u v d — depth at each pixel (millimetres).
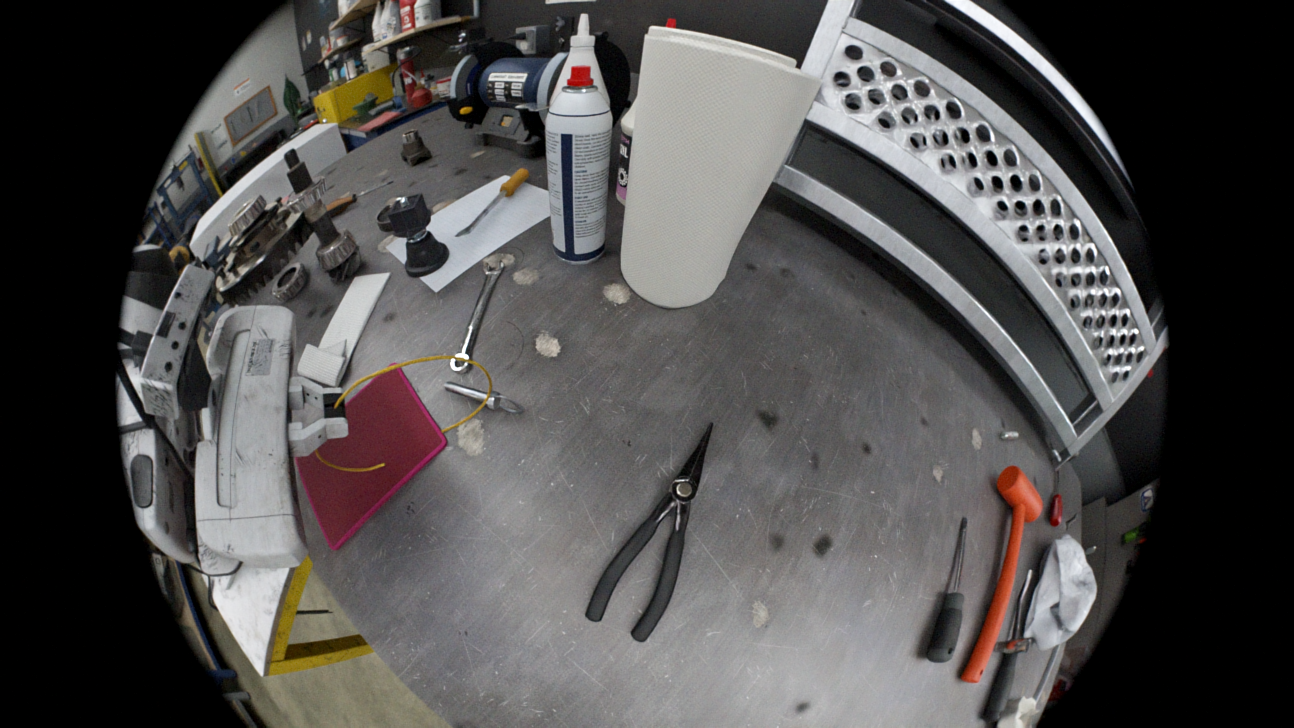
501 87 448
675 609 226
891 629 215
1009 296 458
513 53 479
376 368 294
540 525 248
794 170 438
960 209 307
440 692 158
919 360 399
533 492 261
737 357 352
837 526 270
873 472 302
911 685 175
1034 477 320
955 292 379
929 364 399
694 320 370
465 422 281
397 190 474
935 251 554
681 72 164
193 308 54
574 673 190
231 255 212
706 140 205
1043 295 259
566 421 295
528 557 234
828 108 343
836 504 281
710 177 233
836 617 225
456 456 265
